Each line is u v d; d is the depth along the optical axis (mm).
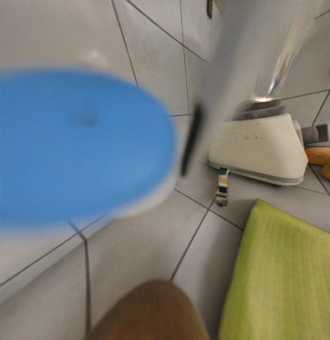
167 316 57
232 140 217
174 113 247
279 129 173
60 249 138
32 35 104
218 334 83
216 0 308
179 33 225
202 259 116
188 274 108
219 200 152
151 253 126
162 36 196
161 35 194
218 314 89
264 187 203
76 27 121
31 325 104
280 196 181
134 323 56
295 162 167
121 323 56
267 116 188
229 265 110
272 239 115
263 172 193
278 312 81
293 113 312
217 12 323
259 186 207
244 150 204
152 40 182
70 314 103
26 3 103
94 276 119
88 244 149
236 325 76
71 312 103
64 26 115
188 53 254
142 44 171
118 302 66
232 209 166
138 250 131
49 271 132
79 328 96
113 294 106
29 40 104
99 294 108
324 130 184
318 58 264
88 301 106
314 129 185
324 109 281
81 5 123
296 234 118
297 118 311
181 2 219
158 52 193
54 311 106
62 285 119
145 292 66
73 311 103
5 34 97
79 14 122
